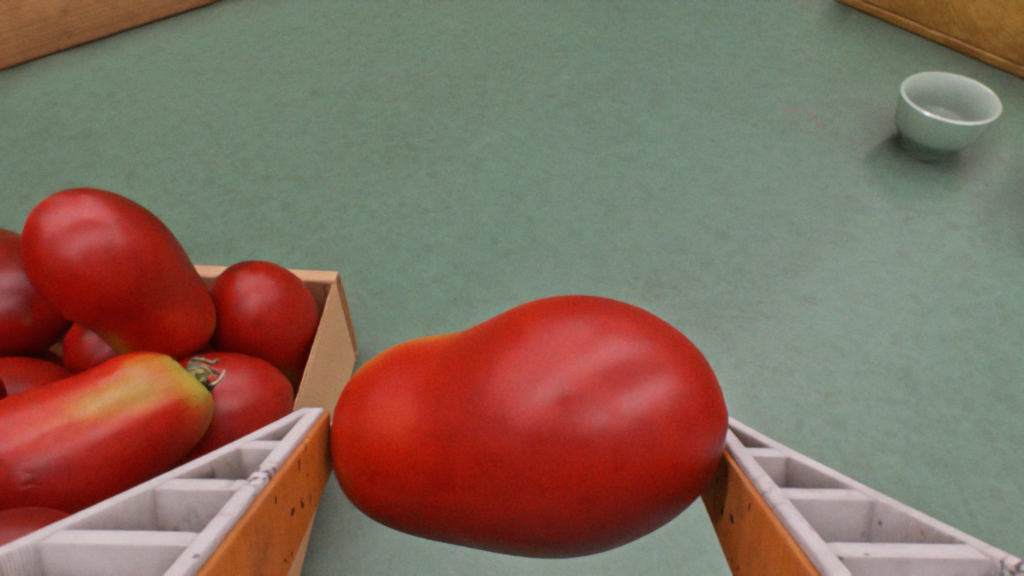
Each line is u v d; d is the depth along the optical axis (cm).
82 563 8.4
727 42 52.8
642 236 39.1
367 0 57.4
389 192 41.7
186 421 20.4
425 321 35.2
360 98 48.1
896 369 33.1
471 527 11.0
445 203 41.0
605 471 9.9
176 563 7.9
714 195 41.4
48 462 18.2
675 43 52.7
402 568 27.1
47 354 28.6
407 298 36.2
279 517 10.4
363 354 33.8
